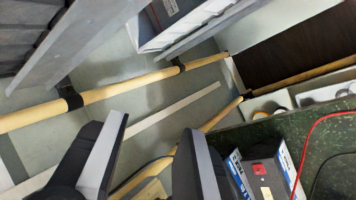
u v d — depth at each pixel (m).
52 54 0.301
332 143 0.390
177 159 0.085
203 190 0.057
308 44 0.992
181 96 0.797
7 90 0.353
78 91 0.514
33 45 0.289
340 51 0.932
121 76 0.623
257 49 1.128
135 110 0.623
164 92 0.736
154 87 0.708
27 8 0.217
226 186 0.066
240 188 0.450
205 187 0.058
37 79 0.368
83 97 0.442
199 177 0.061
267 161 0.372
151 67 0.727
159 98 0.710
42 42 0.260
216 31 0.605
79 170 0.055
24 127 0.413
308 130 0.407
